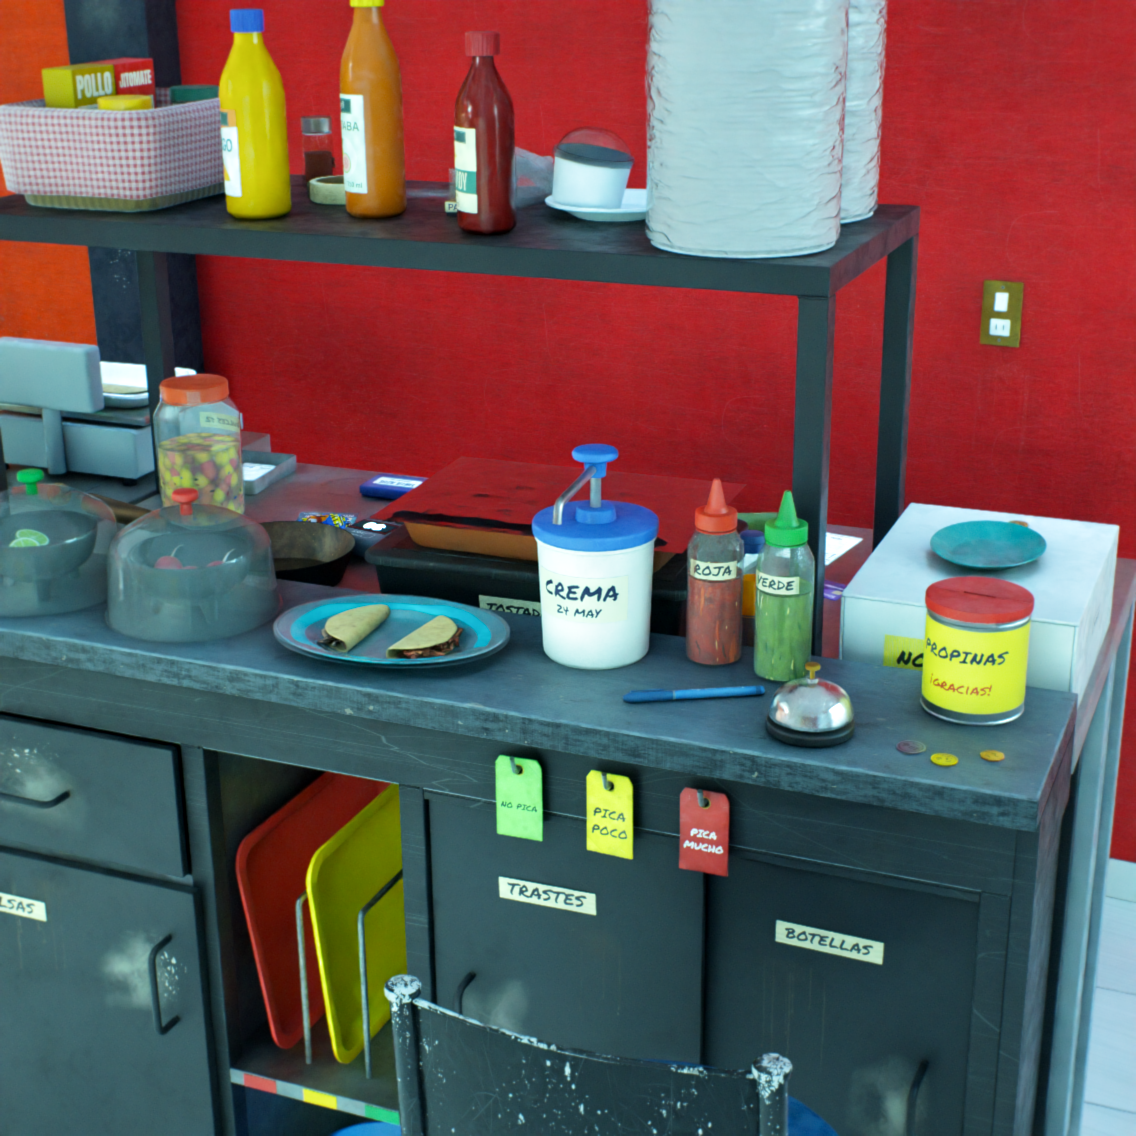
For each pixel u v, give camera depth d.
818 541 1.938
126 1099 2.248
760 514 2.505
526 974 1.982
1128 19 2.993
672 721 1.809
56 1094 2.292
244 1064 2.199
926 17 3.137
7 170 2.248
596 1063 1.352
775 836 1.797
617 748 1.799
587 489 2.227
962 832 1.718
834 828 1.769
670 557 2.126
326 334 3.902
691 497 2.196
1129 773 3.394
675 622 2.072
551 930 1.951
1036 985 2.177
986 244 3.211
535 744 1.835
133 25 3.738
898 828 1.743
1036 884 1.717
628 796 1.831
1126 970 3.248
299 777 2.291
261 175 2.130
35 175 2.225
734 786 1.797
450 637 1.968
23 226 2.202
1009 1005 1.757
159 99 2.436
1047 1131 2.419
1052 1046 2.322
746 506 3.579
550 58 3.474
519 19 3.478
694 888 1.865
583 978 1.954
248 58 2.097
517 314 3.678
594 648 1.922
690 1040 1.927
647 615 1.947
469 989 2.020
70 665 2.040
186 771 2.068
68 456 2.818
